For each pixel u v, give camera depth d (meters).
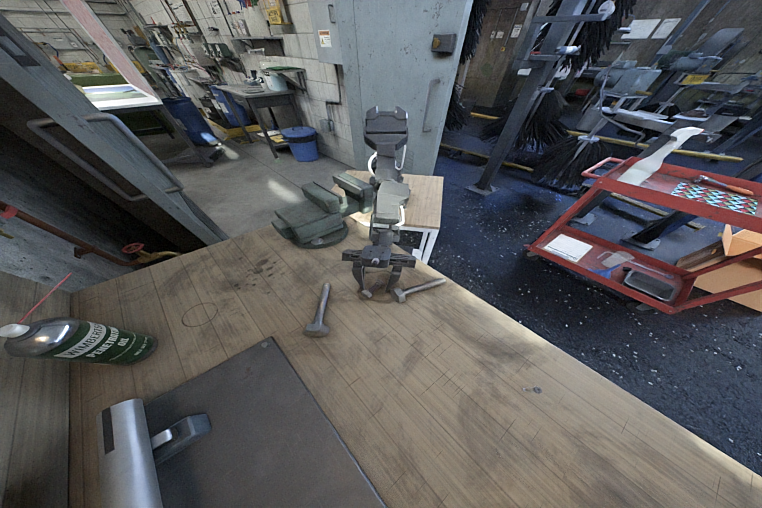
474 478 0.292
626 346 1.219
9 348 0.274
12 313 0.377
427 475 0.294
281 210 0.568
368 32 1.255
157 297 0.498
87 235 0.790
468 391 0.365
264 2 2.158
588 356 1.180
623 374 1.117
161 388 0.368
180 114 2.998
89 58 6.511
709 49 3.586
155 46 5.373
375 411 0.345
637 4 4.240
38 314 0.411
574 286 1.516
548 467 0.300
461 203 2.287
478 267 1.643
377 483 0.289
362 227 0.684
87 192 1.040
